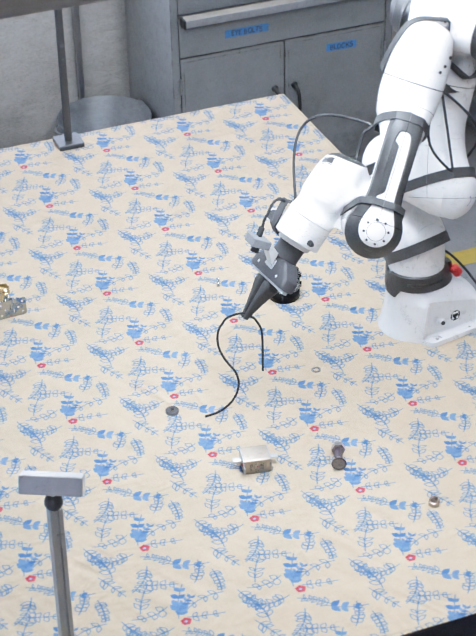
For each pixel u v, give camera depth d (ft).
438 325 12.197
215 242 13.310
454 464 11.113
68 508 10.835
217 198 13.838
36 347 12.235
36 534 10.644
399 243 11.907
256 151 14.441
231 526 10.671
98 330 12.390
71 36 19.025
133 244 13.308
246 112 14.996
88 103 19.226
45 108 19.328
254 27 18.143
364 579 10.271
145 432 11.436
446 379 11.846
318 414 11.558
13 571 10.381
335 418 11.520
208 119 14.906
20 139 19.401
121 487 10.989
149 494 10.929
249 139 14.608
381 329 12.316
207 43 18.041
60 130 18.790
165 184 14.031
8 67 18.938
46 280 12.925
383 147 10.781
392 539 10.549
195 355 12.123
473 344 12.169
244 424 11.486
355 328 12.352
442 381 11.828
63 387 11.851
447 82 11.402
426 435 11.357
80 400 11.729
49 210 13.736
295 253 11.109
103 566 10.402
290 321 12.437
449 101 11.444
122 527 10.682
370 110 19.140
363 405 11.628
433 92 10.893
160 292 12.768
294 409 11.607
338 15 18.429
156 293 12.758
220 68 18.234
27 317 12.538
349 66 18.777
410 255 11.880
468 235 18.434
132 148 14.520
